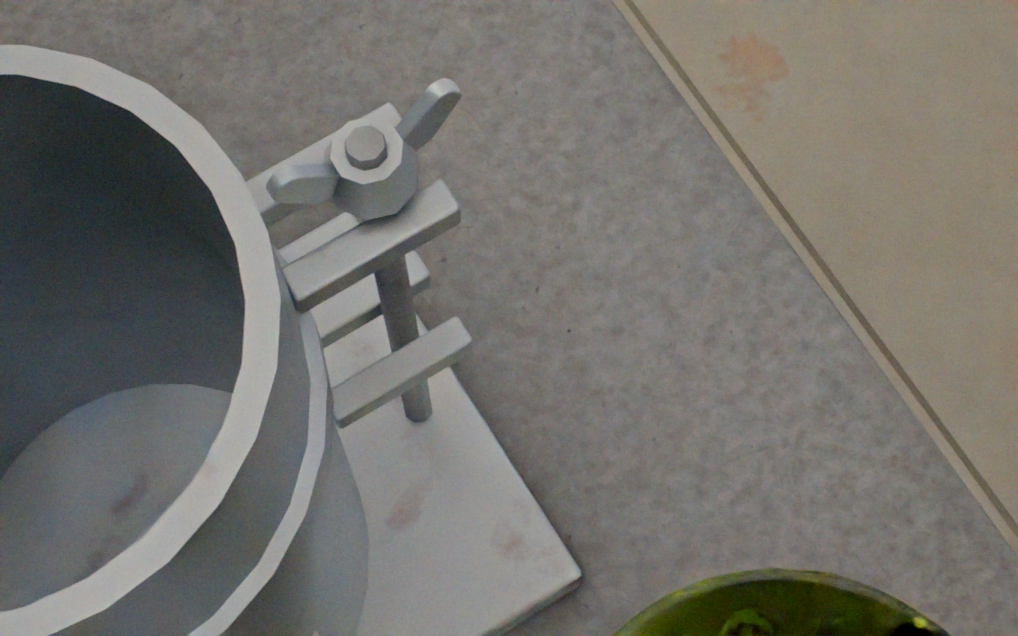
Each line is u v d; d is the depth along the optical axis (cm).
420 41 54.2
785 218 84.6
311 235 50.7
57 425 48.8
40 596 47.1
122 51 54.3
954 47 87.7
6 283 41.0
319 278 34.5
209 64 54.1
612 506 49.0
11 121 34.4
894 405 50.0
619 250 51.7
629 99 53.4
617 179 52.5
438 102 33.4
